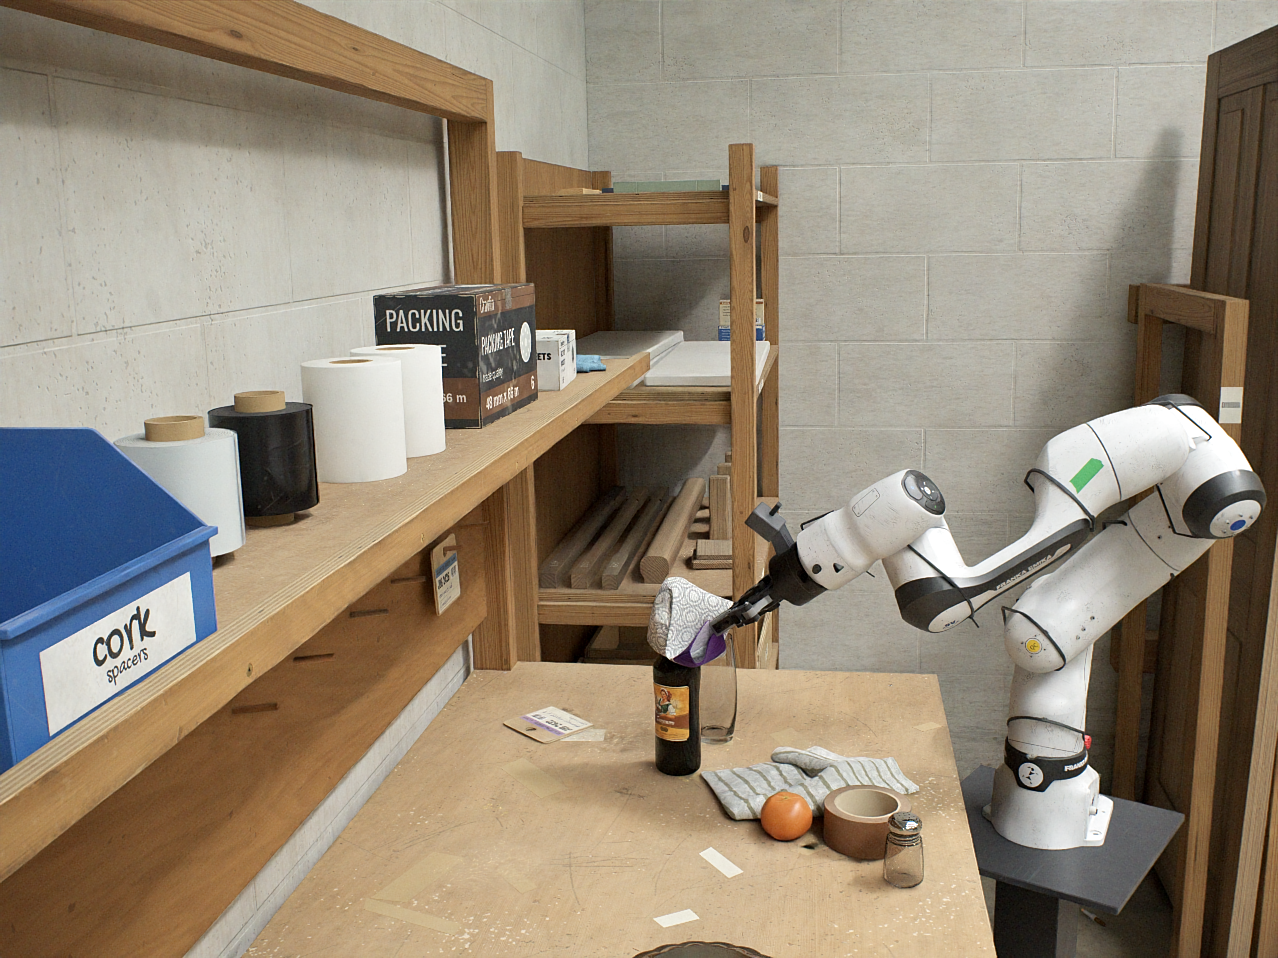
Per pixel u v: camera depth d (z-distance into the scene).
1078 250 3.162
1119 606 1.764
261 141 1.429
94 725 0.545
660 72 3.236
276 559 0.867
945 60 3.124
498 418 1.473
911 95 3.153
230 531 0.842
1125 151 3.100
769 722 1.957
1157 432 1.570
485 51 2.336
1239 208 2.666
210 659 0.632
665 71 3.234
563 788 1.742
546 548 2.771
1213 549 2.464
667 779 1.764
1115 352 3.196
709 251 3.305
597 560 2.636
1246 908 2.530
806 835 1.591
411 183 1.938
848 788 1.610
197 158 1.285
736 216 2.268
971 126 3.145
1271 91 2.500
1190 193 3.095
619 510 3.217
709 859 1.536
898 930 1.370
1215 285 2.829
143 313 1.188
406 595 1.783
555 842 1.589
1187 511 1.612
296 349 1.530
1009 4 3.076
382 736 1.833
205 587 0.673
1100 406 3.227
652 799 1.703
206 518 0.824
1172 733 3.046
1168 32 3.031
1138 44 3.047
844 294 3.273
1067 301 3.190
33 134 1.018
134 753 0.562
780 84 3.196
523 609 2.477
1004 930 1.936
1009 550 1.579
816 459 3.367
